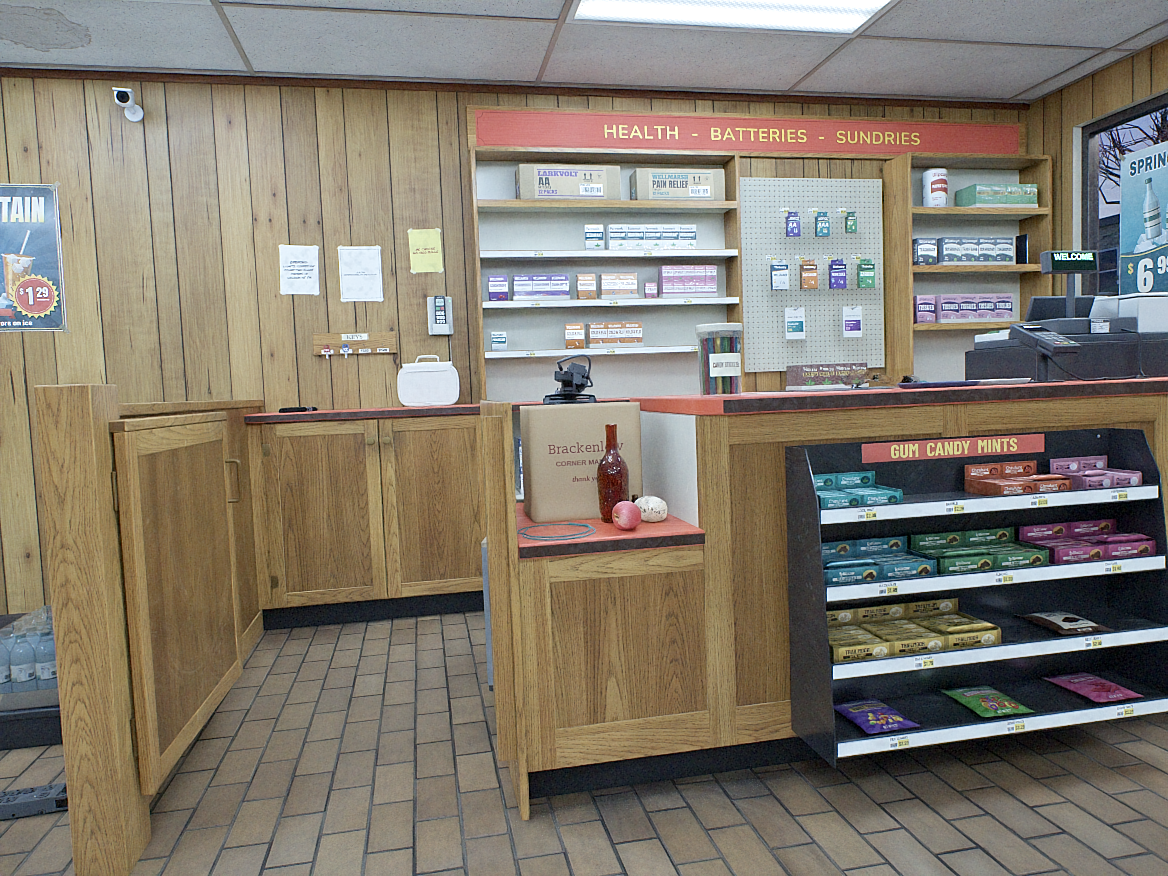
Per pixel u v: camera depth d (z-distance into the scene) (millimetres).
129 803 1650
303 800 1913
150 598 1745
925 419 1944
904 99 4036
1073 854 1581
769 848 1641
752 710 1897
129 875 1635
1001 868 1545
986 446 1975
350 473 3316
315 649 3059
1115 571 1874
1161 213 3556
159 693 1770
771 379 3998
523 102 3681
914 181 4081
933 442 1945
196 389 3474
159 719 1762
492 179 3663
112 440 1661
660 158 3721
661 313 3857
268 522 3258
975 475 1949
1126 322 2302
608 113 3732
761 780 1922
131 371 3419
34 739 2272
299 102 3491
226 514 2362
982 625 1818
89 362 3385
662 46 3303
